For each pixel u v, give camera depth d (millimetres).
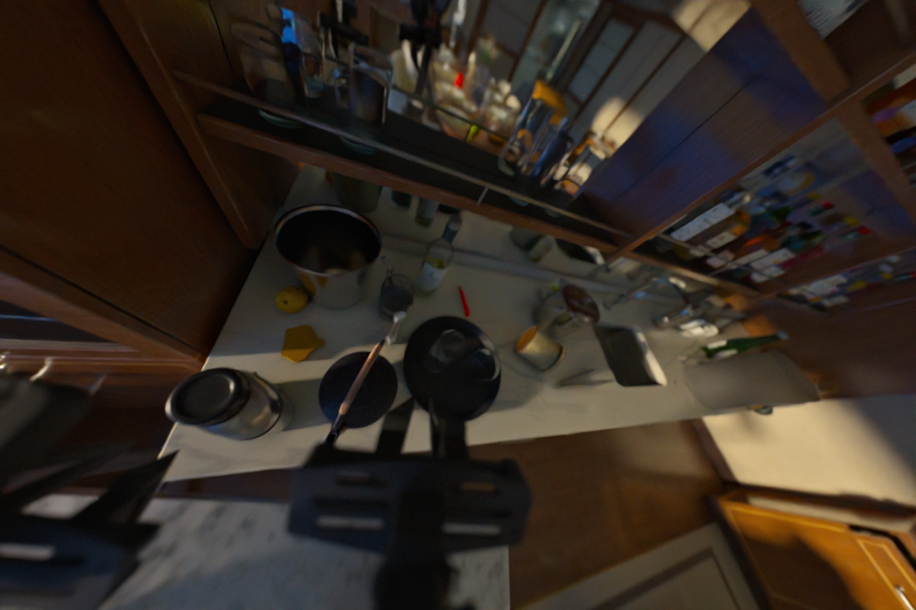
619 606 1257
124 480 161
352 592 384
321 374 503
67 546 124
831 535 1326
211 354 450
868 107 430
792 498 1660
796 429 1712
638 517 1559
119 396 693
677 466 1915
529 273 942
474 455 1369
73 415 121
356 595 384
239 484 967
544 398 690
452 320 693
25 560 121
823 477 1592
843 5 295
